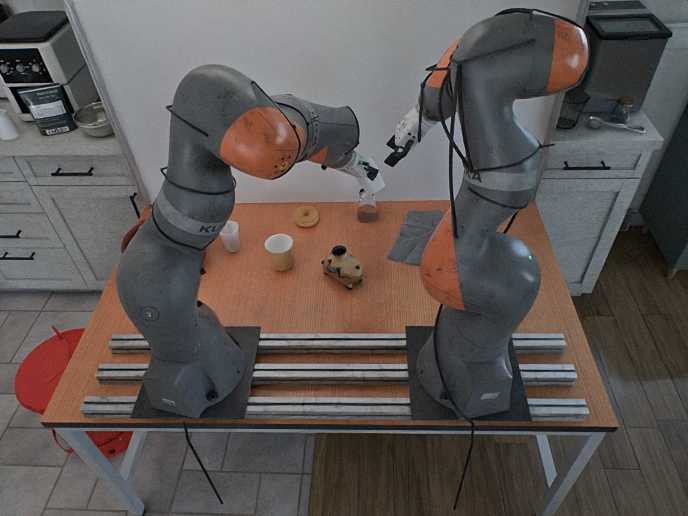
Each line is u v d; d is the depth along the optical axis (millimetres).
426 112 1315
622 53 1723
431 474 1896
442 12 1453
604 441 1957
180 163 899
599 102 1847
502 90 855
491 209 952
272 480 1906
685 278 2521
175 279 1046
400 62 1556
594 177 1908
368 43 1520
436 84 1258
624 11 1808
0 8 2101
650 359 2204
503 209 950
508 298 1017
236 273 1689
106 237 2260
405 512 1806
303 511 1823
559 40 822
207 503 1857
